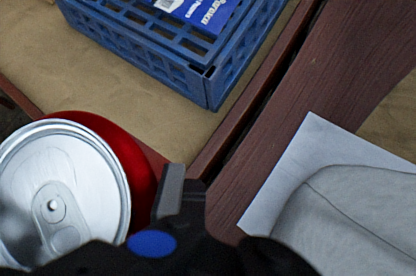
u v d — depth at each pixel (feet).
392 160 1.242
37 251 0.360
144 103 1.793
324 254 1.113
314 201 1.185
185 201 0.324
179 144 1.611
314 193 1.201
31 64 2.212
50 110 1.970
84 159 0.387
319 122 1.361
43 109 1.990
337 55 1.487
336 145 1.296
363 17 1.539
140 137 1.699
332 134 1.320
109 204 0.355
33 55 2.249
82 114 0.436
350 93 1.382
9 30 2.464
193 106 1.691
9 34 2.440
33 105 1.920
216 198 1.357
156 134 1.679
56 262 0.202
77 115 0.435
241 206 1.301
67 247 0.350
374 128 1.297
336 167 1.250
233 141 1.649
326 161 1.279
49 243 0.358
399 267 1.076
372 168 1.234
